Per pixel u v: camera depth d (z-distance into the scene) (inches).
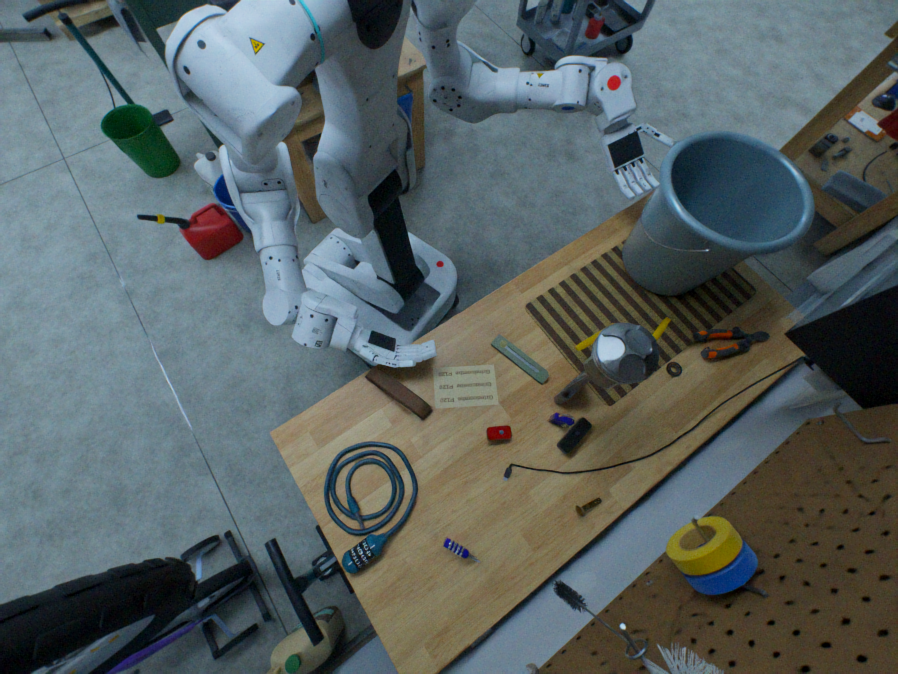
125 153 77.60
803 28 106.64
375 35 23.03
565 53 87.79
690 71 99.43
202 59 18.93
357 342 30.72
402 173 38.47
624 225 40.84
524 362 35.11
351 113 27.77
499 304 37.25
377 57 24.95
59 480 62.06
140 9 59.60
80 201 80.92
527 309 36.96
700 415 33.94
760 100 96.33
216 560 58.68
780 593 14.09
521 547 29.99
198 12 18.43
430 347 32.57
